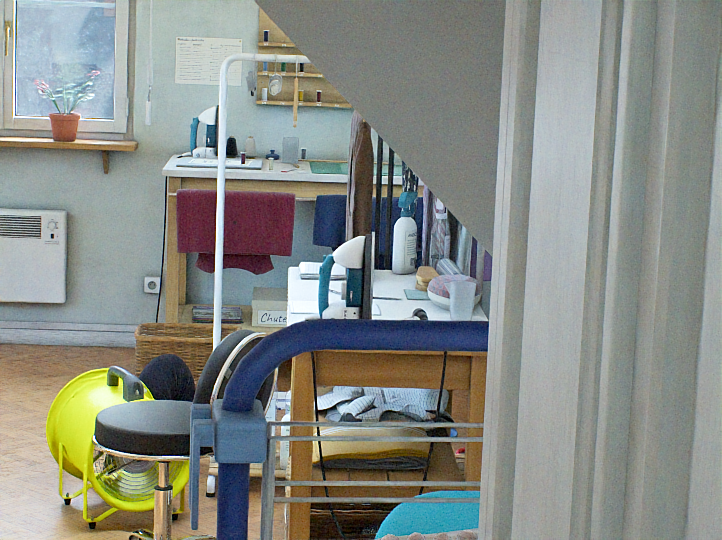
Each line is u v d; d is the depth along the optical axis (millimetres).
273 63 7807
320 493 4511
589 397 693
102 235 7916
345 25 1388
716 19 547
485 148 1489
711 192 551
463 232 5559
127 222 7910
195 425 1167
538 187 881
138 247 7930
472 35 1396
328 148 7889
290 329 1188
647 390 597
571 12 795
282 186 7287
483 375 4461
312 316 4514
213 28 7784
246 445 1173
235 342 4567
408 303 4914
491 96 1445
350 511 4896
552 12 853
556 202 821
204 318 7508
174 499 5681
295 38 1398
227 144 7786
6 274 7833
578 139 764
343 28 1390
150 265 7946
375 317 4685
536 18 932
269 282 7979
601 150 722
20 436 6380
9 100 7814
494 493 983
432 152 1492
